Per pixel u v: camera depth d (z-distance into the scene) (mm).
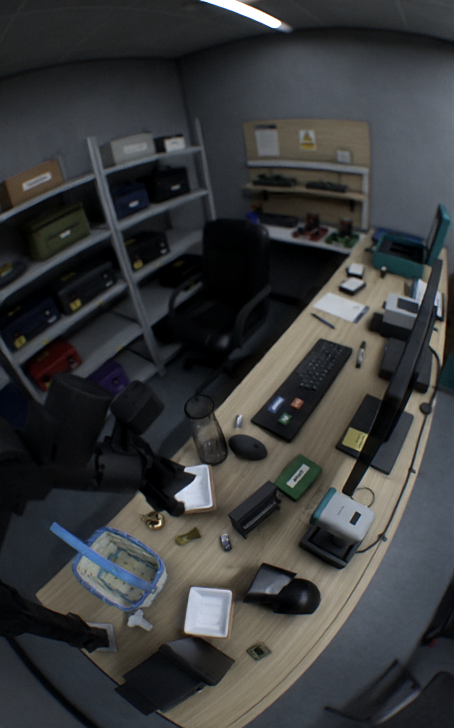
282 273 2739
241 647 393
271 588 433
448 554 988
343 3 512
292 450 753
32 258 1451
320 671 713
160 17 784
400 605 880
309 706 536
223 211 2683
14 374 1835
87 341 2032
